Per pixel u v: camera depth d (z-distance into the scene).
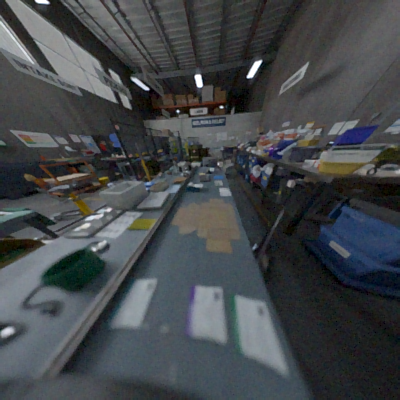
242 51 6.415
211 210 0.889
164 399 0.691
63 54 4.614
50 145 3.975
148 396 0.702
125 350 0.339
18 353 0.374
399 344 0.867
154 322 0.371
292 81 3.506
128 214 0.897
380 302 1.018
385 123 2.377
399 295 0.960
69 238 0.713
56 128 4.126
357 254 0.945
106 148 5.644
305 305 0.956
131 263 0.493
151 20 4.409
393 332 0.903
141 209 0.956
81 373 0.327
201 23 4.969
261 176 2.405
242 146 3.672
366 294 1.049
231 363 0.312
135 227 0.736
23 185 3.095
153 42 5.689
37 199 2.974
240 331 0.346
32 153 3.678
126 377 0.311
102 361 0.333
